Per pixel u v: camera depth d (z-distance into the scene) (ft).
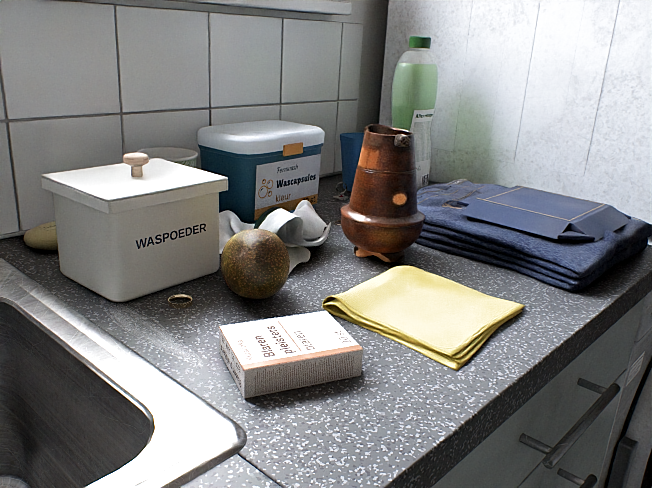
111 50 2.627
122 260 1.936
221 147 2.690
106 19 2.574
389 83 3.832
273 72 3.341
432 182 3.987
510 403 1.681
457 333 1.865
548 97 3.169
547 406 2.215
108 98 2.676
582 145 3.102
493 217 2.584
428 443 1.391
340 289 2.202
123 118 2.756
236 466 1.283
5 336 2.000
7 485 2.128
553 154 3.216
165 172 2.195
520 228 2.488
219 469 1.271
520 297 2.223
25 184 2.511
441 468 1.439
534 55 3.171
